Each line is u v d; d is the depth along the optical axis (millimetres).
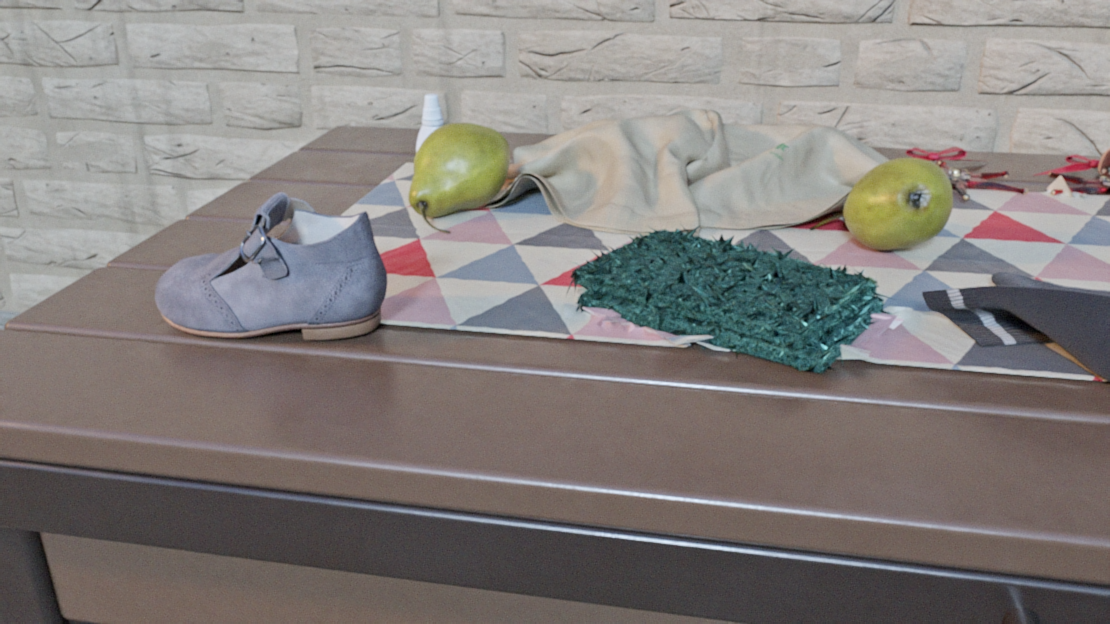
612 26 1009
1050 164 869
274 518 471
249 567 520
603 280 584
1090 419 478
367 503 459
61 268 1267
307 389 509
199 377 523
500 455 451
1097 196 777
